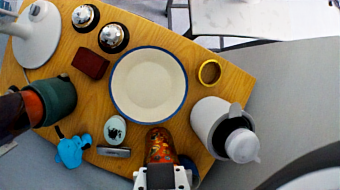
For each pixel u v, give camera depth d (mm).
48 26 312
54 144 415
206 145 285
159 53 372
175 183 154
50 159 348
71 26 344
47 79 287
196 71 400
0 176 181
